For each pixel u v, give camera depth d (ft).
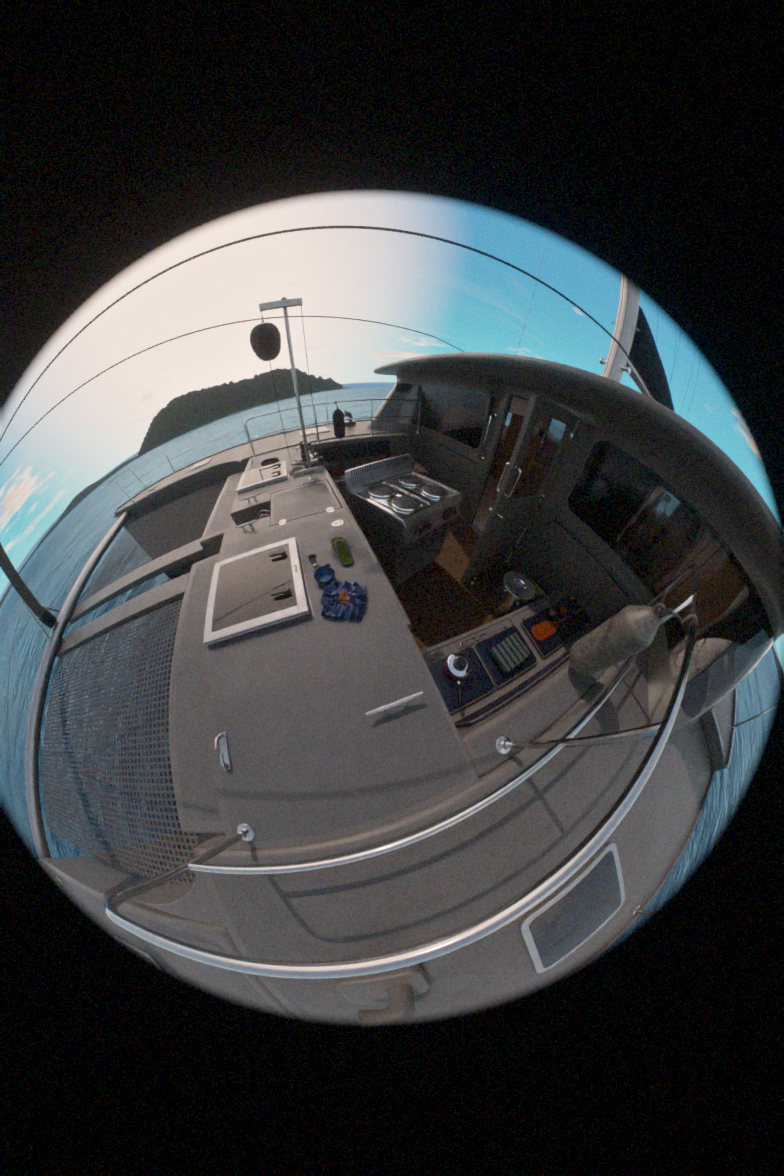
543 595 6.062
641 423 1.138
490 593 7.208
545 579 6.424
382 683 2.590
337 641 2.921
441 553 8.366
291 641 2.922
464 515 9.775
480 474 7.664
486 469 7.211
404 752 2.118
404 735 2.228
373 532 5.798
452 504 5.361
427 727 2.269
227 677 2.591
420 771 1.985
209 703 2.366
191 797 1.939
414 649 2.839
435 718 2.324
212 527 5.762
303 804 1.765
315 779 1.940
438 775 1.945
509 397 4.577
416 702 2.444
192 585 4.337
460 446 7.884
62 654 3.287
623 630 1.499
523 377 2.588
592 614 4.810
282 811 1.695
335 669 2.698
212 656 2.760
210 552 5.777
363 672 2.674
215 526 5.776
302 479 6.031
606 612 4.299
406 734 2.234
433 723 2.292
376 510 5.068
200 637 3.543
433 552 7.729
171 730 2.500
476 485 8.172
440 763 2.022
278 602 4.964
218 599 3.421
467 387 5.496
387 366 5.981
